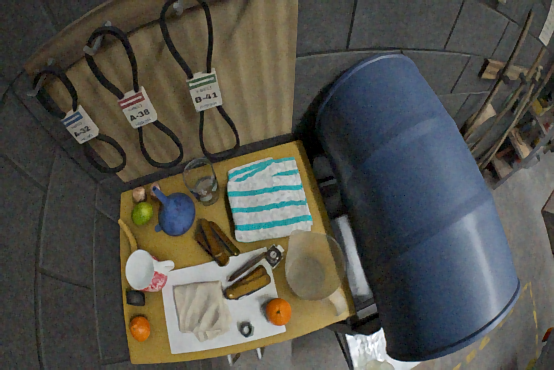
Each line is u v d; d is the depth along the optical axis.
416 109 0.394
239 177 0.625
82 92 0.359
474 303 0.248
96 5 0.250
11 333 0.176
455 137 0.362
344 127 0.504
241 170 0.641
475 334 0.227
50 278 0.332
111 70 0.354
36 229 0.322
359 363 0.716
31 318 0.241
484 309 0.233
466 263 0.276
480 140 1.057
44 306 0.288
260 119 0.600
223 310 0.486
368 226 0.453
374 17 0.408
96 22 0.260
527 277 1.112
